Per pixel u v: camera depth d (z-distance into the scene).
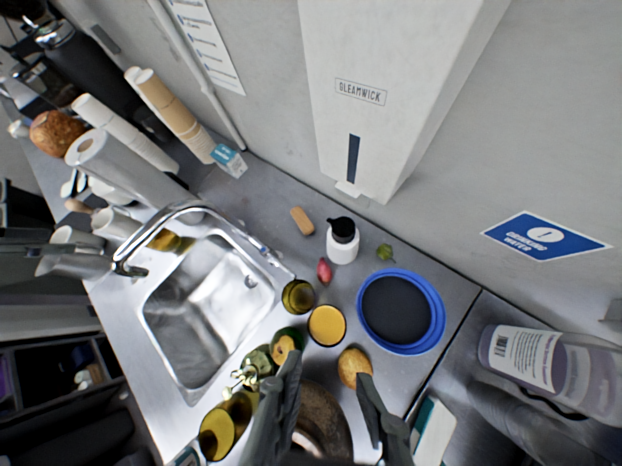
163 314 0.556
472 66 0.141
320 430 0.257
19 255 0.259
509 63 0.141
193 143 0.595
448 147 0.218
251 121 0.493
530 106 0.151
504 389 0.314
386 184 0.196
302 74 0.271
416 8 0.087
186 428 0.387
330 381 0.367
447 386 0.330
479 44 0.115
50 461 0.890
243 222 0.544
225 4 0.263
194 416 0.392
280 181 0.579
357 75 0.128
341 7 0.104
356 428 0.334
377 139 0.159
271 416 0.082
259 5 0.232
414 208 0.341
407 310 0.379
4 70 1.496
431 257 0.437
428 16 0.086
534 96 0.146
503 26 0.130
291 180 0.571
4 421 0.826
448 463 0.296
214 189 0.624
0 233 0.275
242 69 0.350
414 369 0.347
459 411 0.315
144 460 1.120
